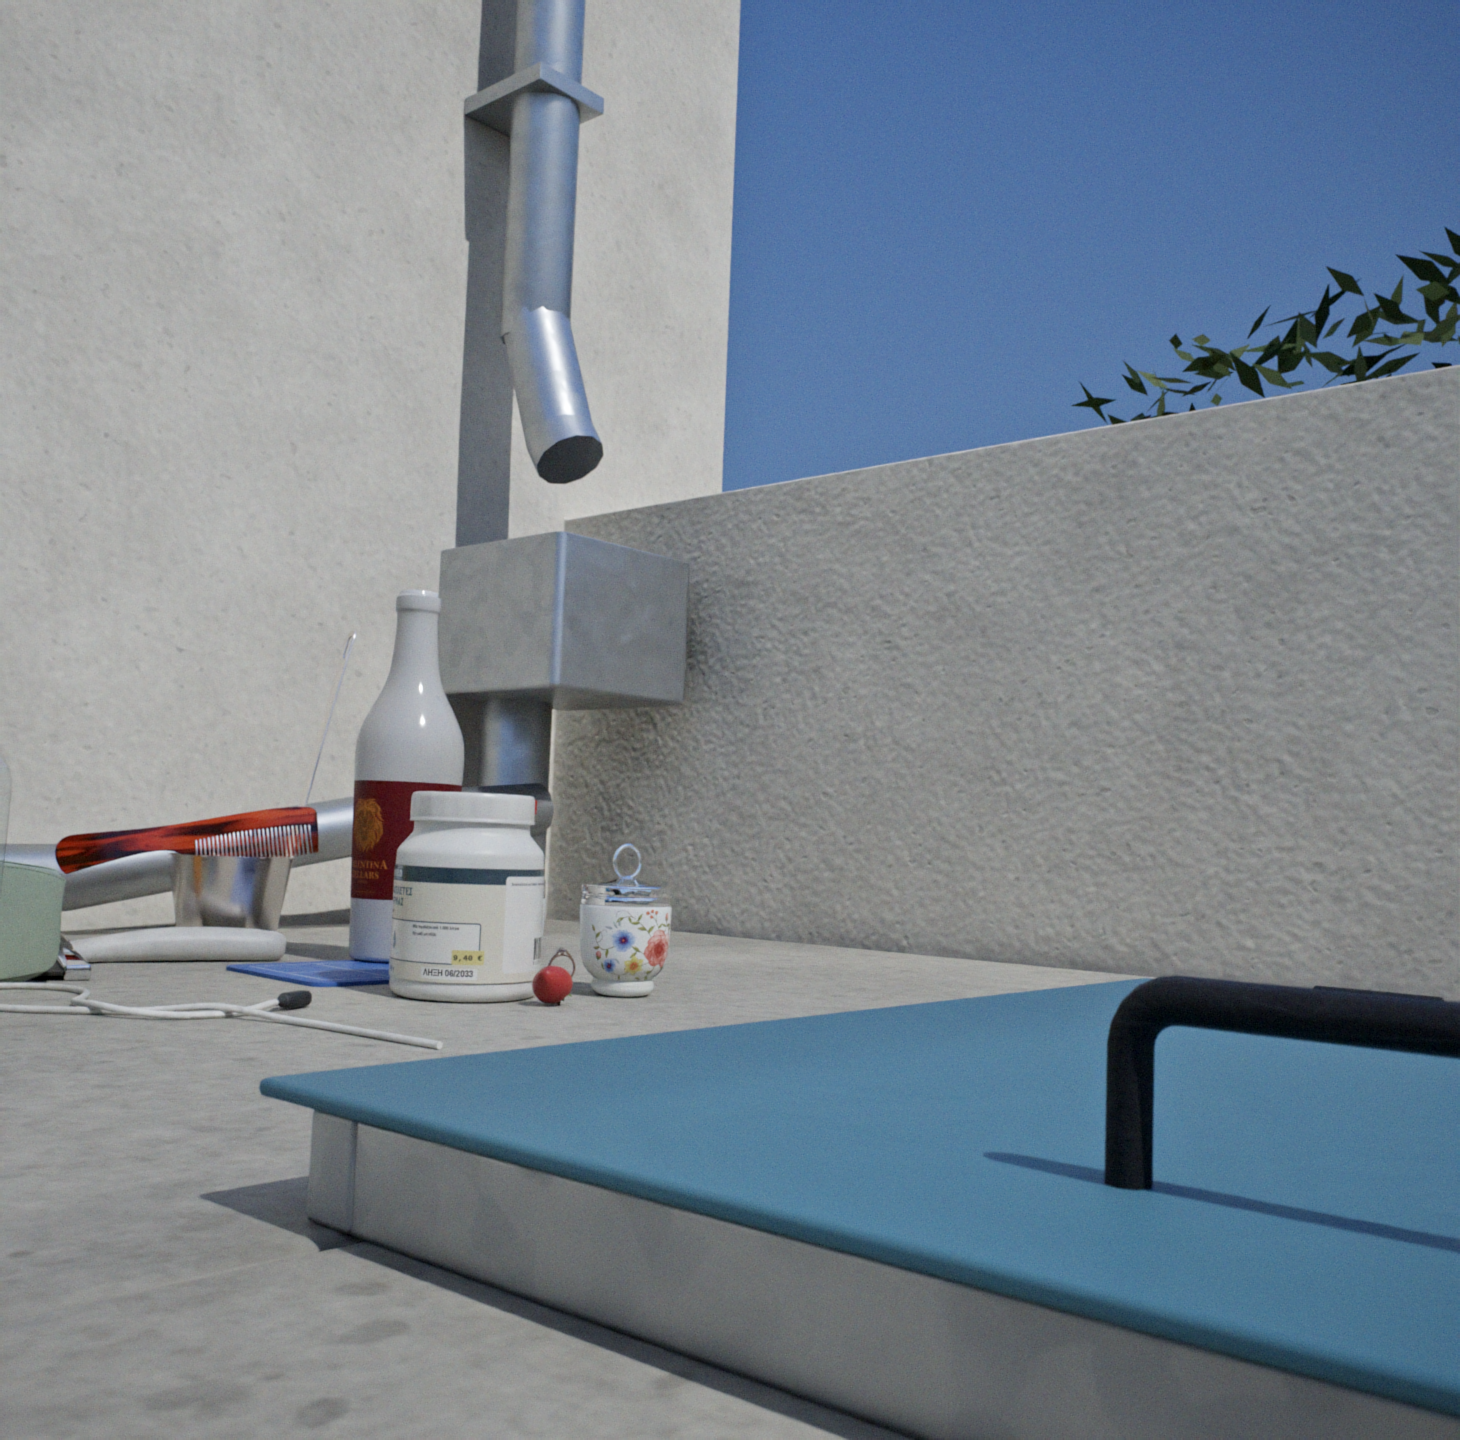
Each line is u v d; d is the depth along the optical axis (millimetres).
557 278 1619
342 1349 282
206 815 1419
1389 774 1129
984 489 1395
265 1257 344
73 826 1318
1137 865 1260
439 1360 278
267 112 1487
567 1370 275
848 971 1162
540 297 1608
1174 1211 268
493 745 1572
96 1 1351
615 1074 398
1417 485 1133
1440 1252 246
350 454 1556
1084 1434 228
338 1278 326
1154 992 284
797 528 1545
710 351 2014
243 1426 244
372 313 1582
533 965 878
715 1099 366
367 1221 354
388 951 1047
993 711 1368
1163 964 1237
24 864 861
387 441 1593
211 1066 600
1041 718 1334
